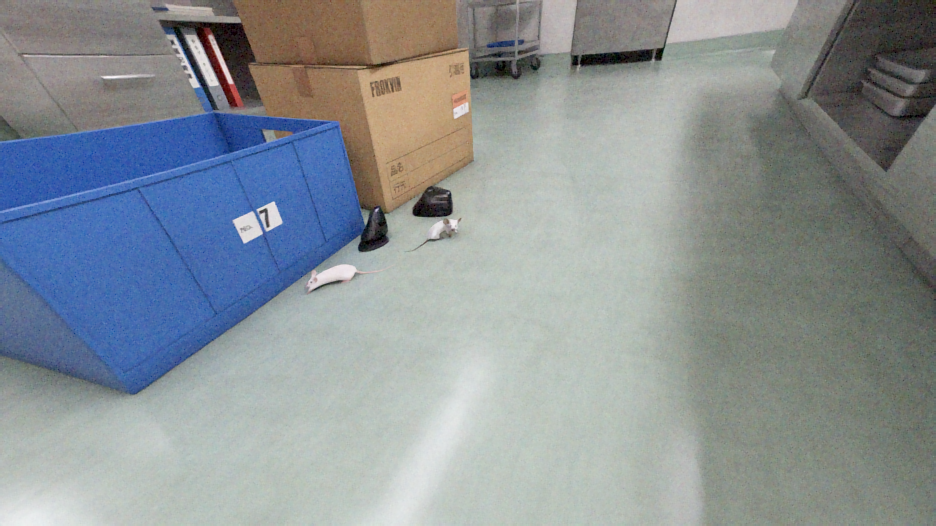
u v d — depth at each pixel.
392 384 0.539
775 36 2.989
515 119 1.960
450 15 1.156
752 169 1.126
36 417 0.555
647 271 0.735
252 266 0.689
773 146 1.269
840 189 0.971
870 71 1.207
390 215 1.040
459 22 3.877
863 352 0.553
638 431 0.460
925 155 0.622
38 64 1.341
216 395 0.551
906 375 0.523
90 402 0.566
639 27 3.249
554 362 0.554
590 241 0.846
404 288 0.737
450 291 0.719
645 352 0.562
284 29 0.923
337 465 0.449
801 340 0.573
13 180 0.706
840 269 0.708
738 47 3.087
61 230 0.475
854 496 0.409
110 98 1.475
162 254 0.562
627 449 0.443
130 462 0.483
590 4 3.317
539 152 1.447
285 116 1.053
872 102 1.100
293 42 0.931
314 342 0.625
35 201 0.727
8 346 0.623
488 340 0.600
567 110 2.040
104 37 1.446
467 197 1.116
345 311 0.688
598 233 0.875
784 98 1.764
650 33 3.238
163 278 0.568
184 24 1.996
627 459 0.434
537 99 2.383
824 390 0.504
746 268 0.725
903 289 0.658
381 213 0.906
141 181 0.527
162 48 1.575
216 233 0.622
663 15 3.155
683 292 0.675
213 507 0.428
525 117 1.982
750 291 0.669
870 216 0.854
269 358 0.602
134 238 0.531
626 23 3.273
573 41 3.492
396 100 0.982
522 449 0.447
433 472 0.432
